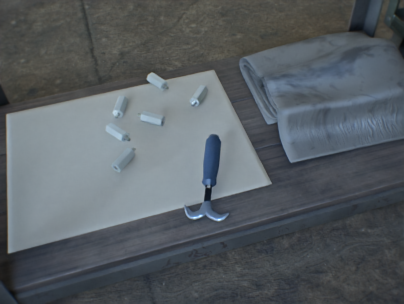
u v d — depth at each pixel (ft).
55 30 5.150
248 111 3.397
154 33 5.041
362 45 3.265
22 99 4.375
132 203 2.870
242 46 4.822
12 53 4.883
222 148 3.155
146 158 3.118
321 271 3.080
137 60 4.723
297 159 3.027
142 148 3.182
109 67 4.661
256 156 3.095
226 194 2.891
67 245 2.686
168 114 3.403
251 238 2.826
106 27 5.154
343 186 2.903
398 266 3.084
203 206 2.794
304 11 5.231
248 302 2.953
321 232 3.282
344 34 3.562
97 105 3.498
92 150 3.186
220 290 3.015
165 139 3.232
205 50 4.797
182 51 4.800
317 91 3.211
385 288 2.984
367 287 2.993
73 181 3.005
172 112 3.416
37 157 3.160
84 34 5.076
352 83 3.188
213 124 3.316
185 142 3.206
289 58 3.498
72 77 4.573
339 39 3.504
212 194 2.895
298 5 5.321
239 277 3.072
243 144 3.173
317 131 3.142
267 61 3.481
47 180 3.019
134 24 5.175
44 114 3.451
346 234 3.263
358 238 3.238
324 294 2.971
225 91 3.557
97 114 3.430
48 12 5.412
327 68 3.249
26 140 3.274
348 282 3.021
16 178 3.040
